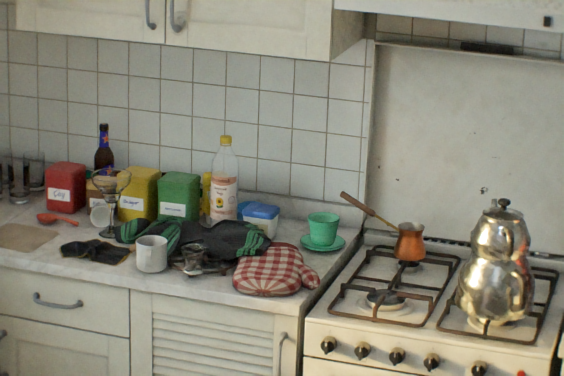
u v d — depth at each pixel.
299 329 3.247
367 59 3.568
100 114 3.870
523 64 3.419
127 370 3.418
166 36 3.372
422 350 3.124
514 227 3.072
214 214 3.603
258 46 3.302
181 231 3.465
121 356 3.410
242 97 3.714
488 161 3.511
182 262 3.384
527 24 2.946
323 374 3.219
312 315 3.204
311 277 3.260
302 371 3.320
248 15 3.290
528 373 3.057
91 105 3.871
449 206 3.575
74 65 3.849
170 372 3.383
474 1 2.966
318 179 3.715
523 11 2.933
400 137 3.571
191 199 3.607
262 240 3.454
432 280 3.443
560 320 3.220
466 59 3.463
